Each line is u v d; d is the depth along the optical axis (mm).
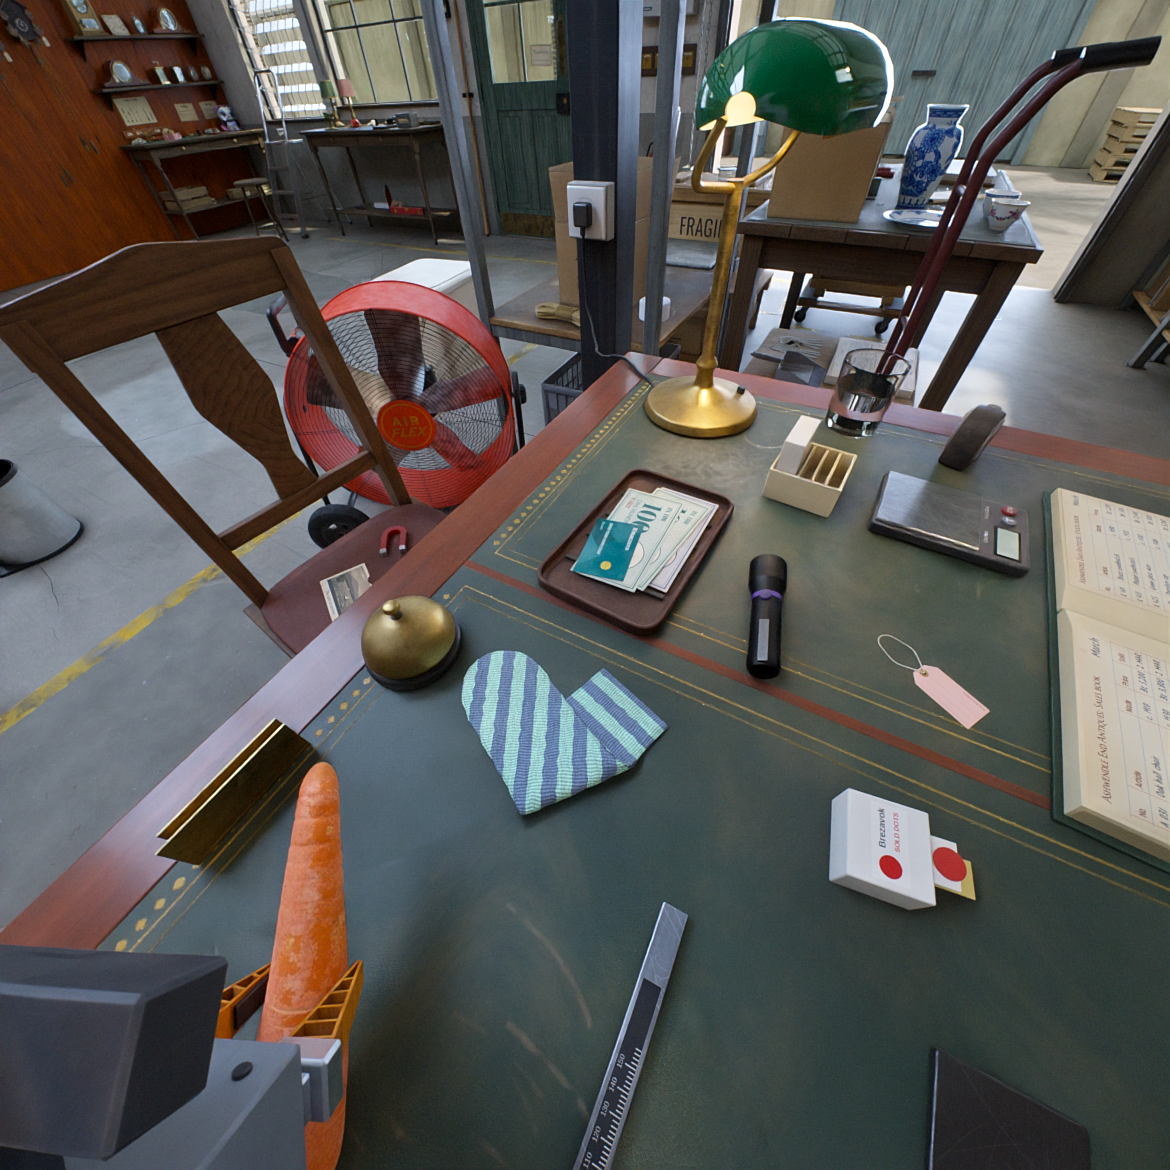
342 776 344
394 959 269
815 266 1391
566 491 566
